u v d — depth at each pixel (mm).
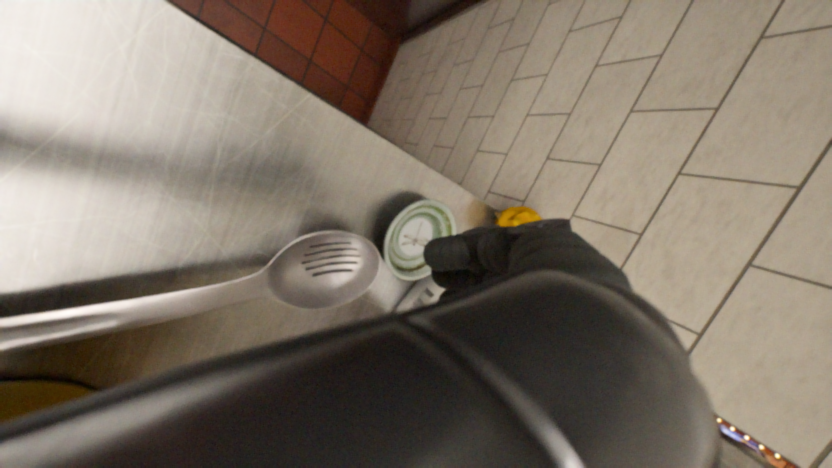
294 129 189
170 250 175
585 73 387
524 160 427
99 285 162
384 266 283
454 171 554
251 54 161
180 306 165
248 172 183
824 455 177
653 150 297
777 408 195
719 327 226
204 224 180
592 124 358
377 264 234
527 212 317
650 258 274
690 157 271
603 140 342
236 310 214
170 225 170
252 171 184
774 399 197
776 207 221
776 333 204
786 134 227
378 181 241
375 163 233
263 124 177
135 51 136
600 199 325
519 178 425
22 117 125
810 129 218
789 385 194
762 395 201
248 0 801
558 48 436
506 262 61
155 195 161
